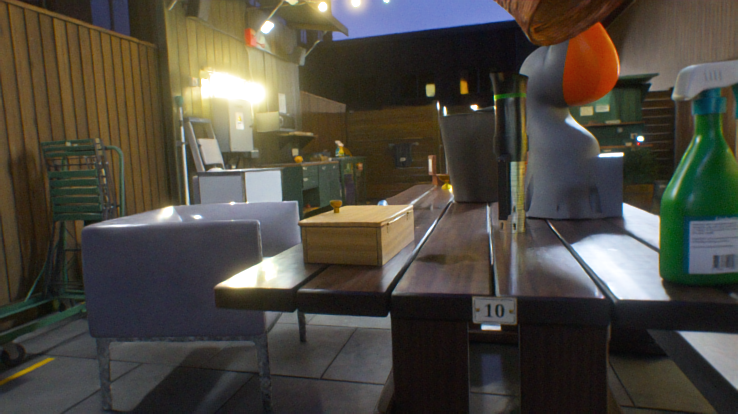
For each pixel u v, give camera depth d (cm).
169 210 228.6
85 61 335.2
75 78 326.8
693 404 166.1
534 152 118.6
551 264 69.8
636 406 166.6
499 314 55.9
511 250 80.7
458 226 109.1
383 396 88.9
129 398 188.0
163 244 168.8
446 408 85.7
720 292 53.8
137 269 170.4
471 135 153.2
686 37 766.1
